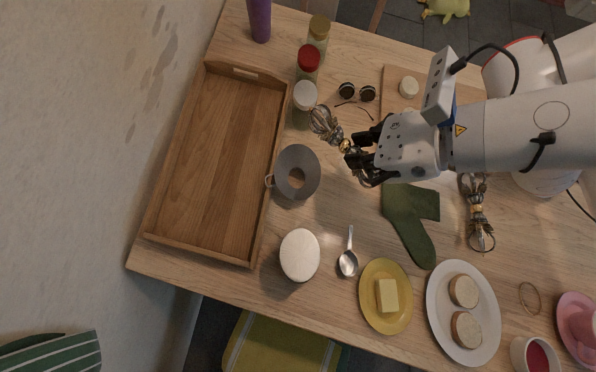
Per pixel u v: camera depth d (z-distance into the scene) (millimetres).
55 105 356
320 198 631
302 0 1127
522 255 624
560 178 288
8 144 309
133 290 636
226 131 657
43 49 327
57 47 344
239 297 550
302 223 608
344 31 802
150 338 777
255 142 654
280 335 810
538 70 333
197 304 1176
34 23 312
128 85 486
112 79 446
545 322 580
